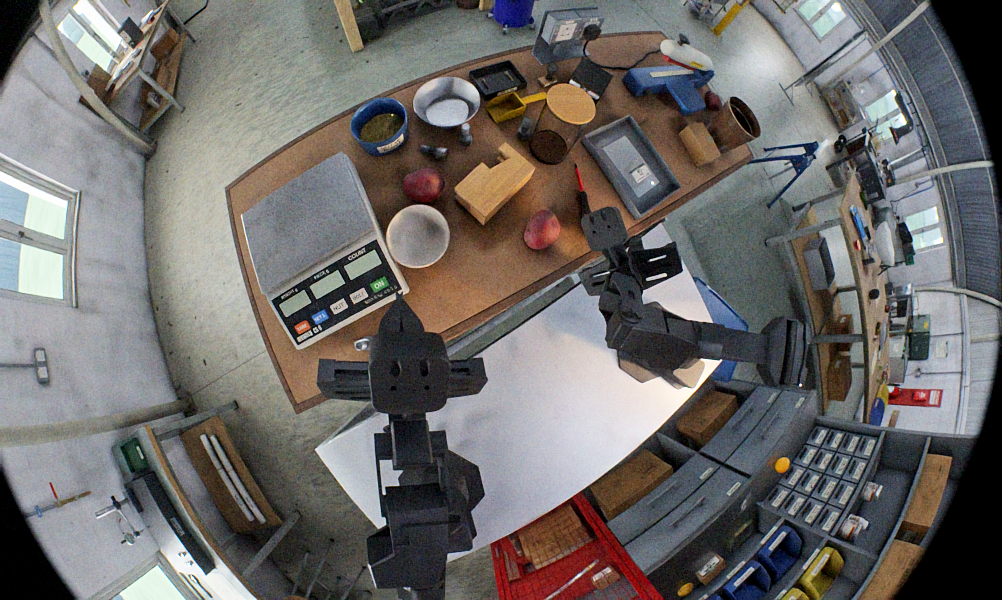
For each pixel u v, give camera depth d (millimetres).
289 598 710
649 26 2089
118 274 1048
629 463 1365
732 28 2402
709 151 688
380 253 563
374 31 1712
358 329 603
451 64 1790
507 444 645
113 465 476
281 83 1686
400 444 187
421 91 650
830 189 2148
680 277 740
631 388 686
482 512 612
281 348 579
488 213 596
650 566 622
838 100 2342
